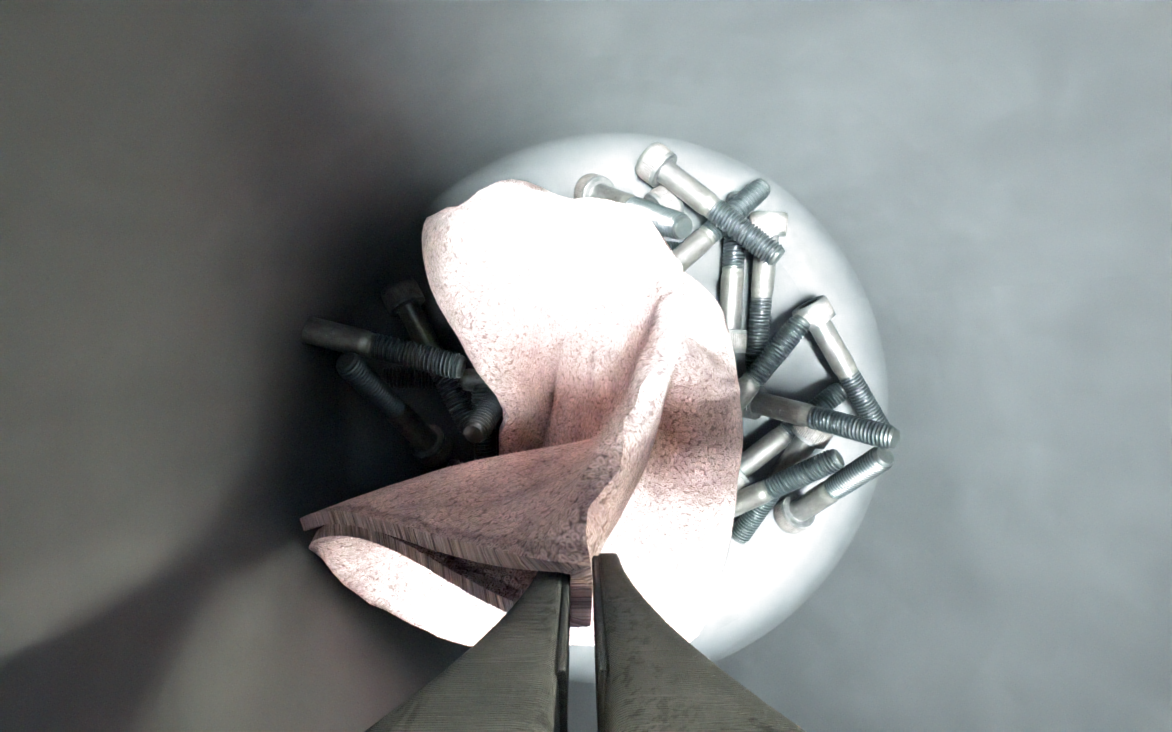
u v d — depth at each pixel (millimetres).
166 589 149
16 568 111
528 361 220
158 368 142
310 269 197
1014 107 152
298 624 197
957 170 182
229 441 178
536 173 264
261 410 195
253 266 165
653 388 132
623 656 80
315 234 187
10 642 109
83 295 114
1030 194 168
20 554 112
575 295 215
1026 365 198
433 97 174
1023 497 203
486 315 201
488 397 215
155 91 103
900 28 150
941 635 216
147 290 130
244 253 157
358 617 228
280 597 194
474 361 206
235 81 116
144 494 144
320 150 157
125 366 131
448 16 142
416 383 256
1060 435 190
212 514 170
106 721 126
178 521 156
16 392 106
